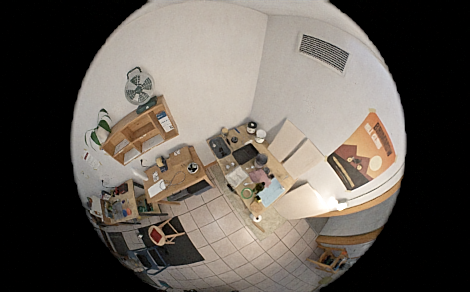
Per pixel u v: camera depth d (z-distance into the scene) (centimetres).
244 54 58.7
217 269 59.6
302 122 68.6
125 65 15.9
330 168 56.3
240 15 27.2
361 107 22.1
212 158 156.1
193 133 94.9
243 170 93.3
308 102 56.1
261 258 76.9
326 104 44.4
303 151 74.3
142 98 34.8
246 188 80.5
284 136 87.2
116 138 36.1
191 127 87.8
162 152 83.8
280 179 90.1
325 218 107.2
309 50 32.5
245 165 97.3
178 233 83.3
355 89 21.3
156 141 61.0
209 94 73.6
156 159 76.3
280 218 120.5
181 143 93.7
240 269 62.6
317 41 23.3
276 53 53.5
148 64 27.9
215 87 71.6
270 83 77.1
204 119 90.7
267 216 123.6
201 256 72.9
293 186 108.2
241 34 42.3
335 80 30.8
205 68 54.2
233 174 90.0
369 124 19.7
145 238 60.4
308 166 72.6
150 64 28.9
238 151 102.7
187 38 30.1
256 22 35.0
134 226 64.9
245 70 72.4
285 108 77.5
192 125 86.9
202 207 125.9
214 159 162.5
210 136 114.6
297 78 53.5
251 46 54.3
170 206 116.3
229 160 99.3
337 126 42.8
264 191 82.4
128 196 53.5
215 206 129.6
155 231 57.0
